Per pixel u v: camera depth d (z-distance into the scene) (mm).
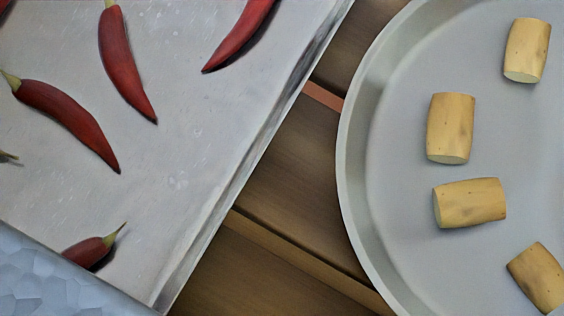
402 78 667
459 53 669
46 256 249
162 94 667
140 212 656
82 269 250
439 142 641
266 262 652
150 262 651
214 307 648
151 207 656
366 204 651
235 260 652
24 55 672
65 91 668
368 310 647
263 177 660
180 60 670
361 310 646
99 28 663
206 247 631
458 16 671
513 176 657
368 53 648
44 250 250
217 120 664
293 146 662
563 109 663
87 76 669
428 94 665
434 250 651
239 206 657
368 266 629
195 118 664
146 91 667
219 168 659
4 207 657
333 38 672
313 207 656
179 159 661
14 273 248
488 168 658
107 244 643
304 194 658
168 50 671
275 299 648
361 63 647
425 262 650
